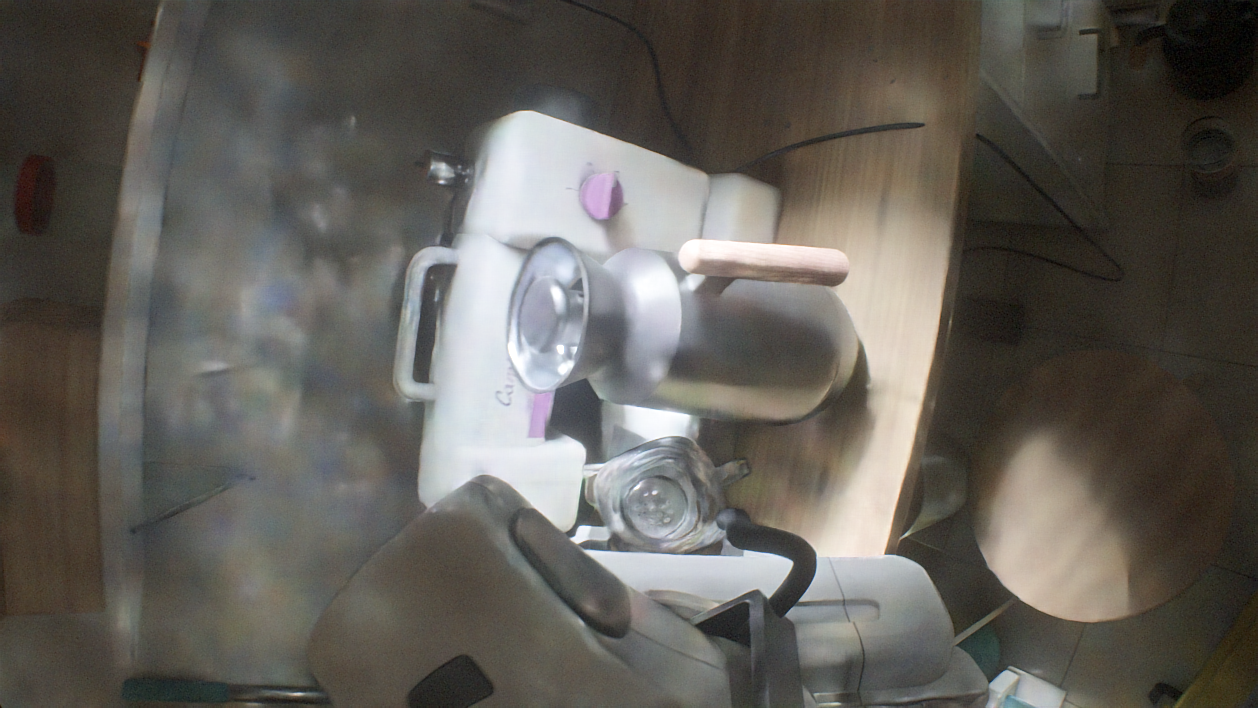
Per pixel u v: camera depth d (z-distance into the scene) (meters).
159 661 0.624
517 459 0.527
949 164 0.477
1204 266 0.795
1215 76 0.718
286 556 0.722
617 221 0.540
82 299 0.537
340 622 0.118
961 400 1.158
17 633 0.522
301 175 0.669
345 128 0.689
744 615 0.139
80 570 0.414
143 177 0.402
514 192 0.483
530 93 0.516
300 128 0.657
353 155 0.701
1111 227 0.931
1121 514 0.553
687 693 0.103
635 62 0.854
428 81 0.737
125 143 0.538
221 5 0.568
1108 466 0.574
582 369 0.377
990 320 1.086
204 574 0.657
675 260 0.420
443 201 0.780
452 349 0.524
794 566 0.126
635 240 0.555
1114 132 0.924
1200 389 0.788
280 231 0.666
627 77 0.866
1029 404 0.662
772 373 0.444
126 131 0.536
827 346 0.468
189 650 0.648
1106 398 0.585
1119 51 0.909
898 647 0.163
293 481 0.718
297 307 0.693
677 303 0.394
